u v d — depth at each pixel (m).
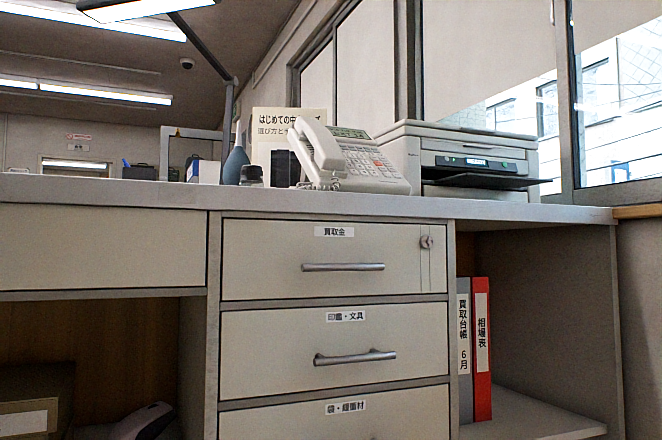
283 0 3.156
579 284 1.073
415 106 1.946
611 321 0.998
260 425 0.691
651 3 1.031
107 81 4.652
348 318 0.758
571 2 1.238
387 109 2.115
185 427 0.872
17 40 3.761
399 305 0.796
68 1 3.177
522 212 0.907
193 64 4.143
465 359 1.008
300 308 0.729
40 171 5.775
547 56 1.329
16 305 0.953
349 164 0.887
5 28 3.561
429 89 1.866
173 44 3.826
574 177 1.194
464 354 1.008
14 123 5.711
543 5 1.348
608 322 1.004
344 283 0.760
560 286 1.120
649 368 0.951
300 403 0.717
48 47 3.887
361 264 0.728
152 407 0.841
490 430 0.963
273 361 0.706
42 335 0.966
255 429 0.688
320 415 0.727
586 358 1.050
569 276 1.098
